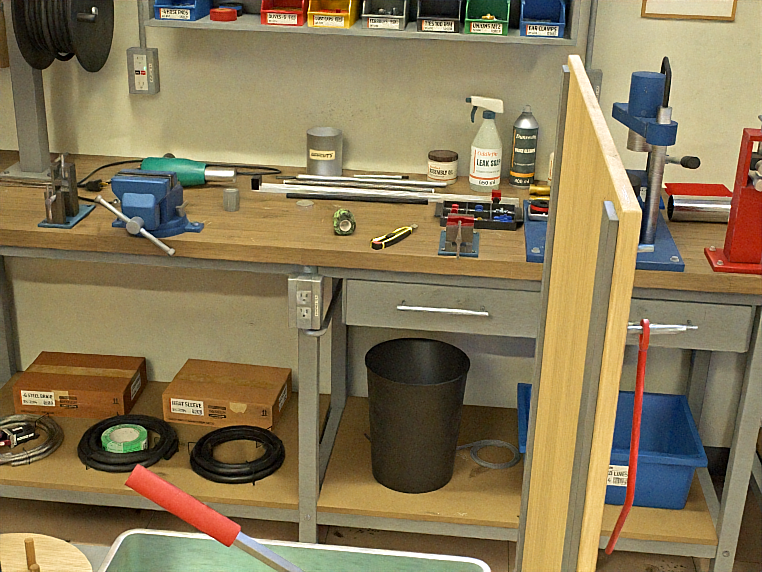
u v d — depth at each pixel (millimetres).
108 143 2972
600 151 777
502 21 2529
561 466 913
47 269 3145
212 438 2833
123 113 2933
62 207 2387
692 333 2340
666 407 2861
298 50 2815
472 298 2363
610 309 664
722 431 3117
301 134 2903
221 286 3106
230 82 2868
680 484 2609
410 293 2374
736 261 2279
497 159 2722
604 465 705
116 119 2942
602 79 2760
